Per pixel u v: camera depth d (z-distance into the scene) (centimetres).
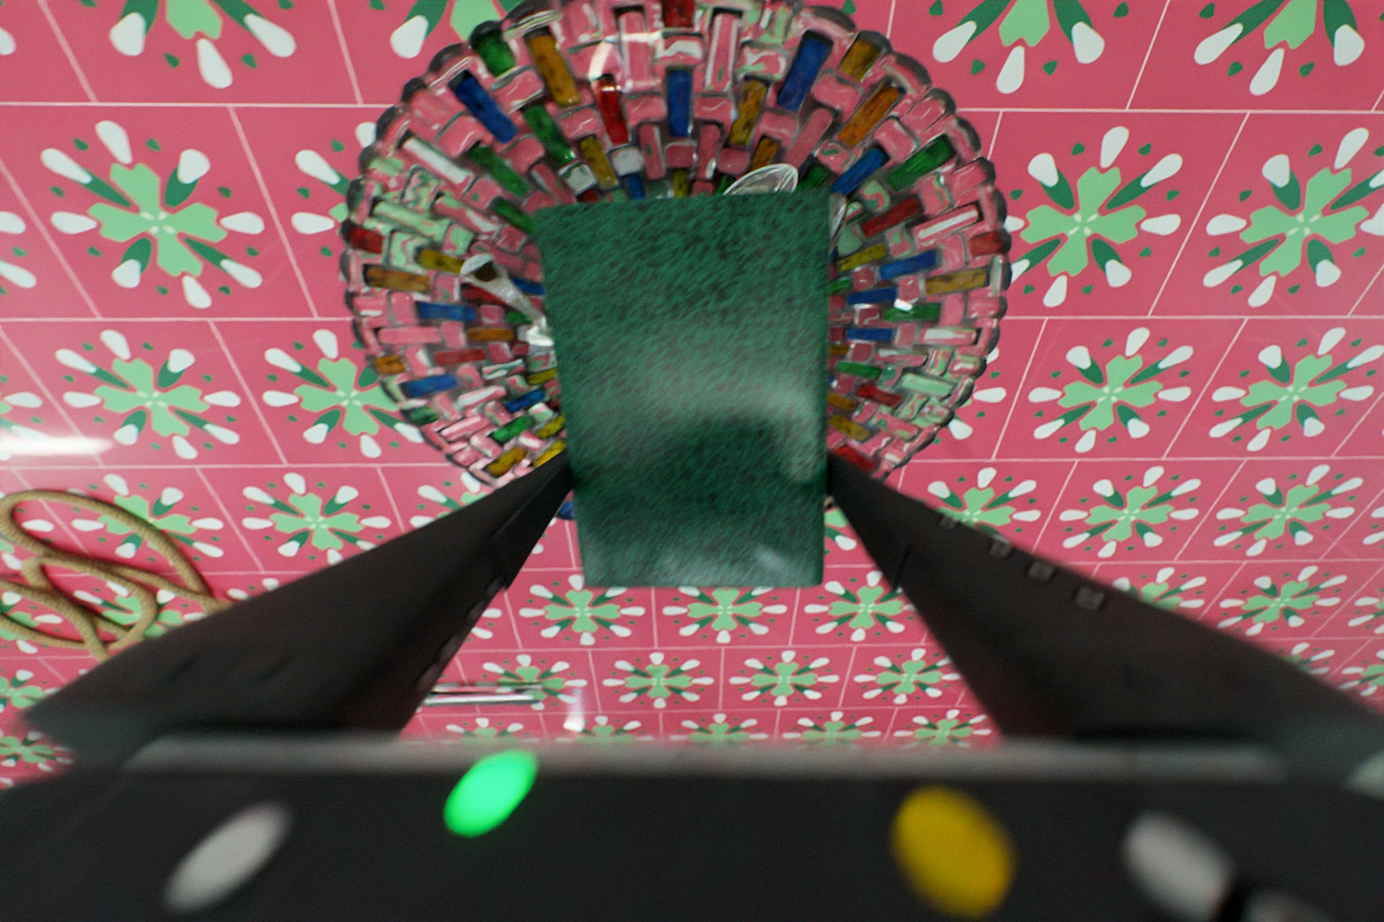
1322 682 5.1
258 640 5.8
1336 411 31.3
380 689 5.7
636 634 41.4
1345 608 41.5
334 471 32.2
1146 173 24.0
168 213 24.0
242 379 28.7
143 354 27.7
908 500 10.3
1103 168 23.8
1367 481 34.3
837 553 37.0
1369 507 35.6
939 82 21.9
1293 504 35.3
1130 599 6.6
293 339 27.5
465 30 20.6
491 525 9.2
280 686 5.1
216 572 36.7
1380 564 38.8
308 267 25.5
